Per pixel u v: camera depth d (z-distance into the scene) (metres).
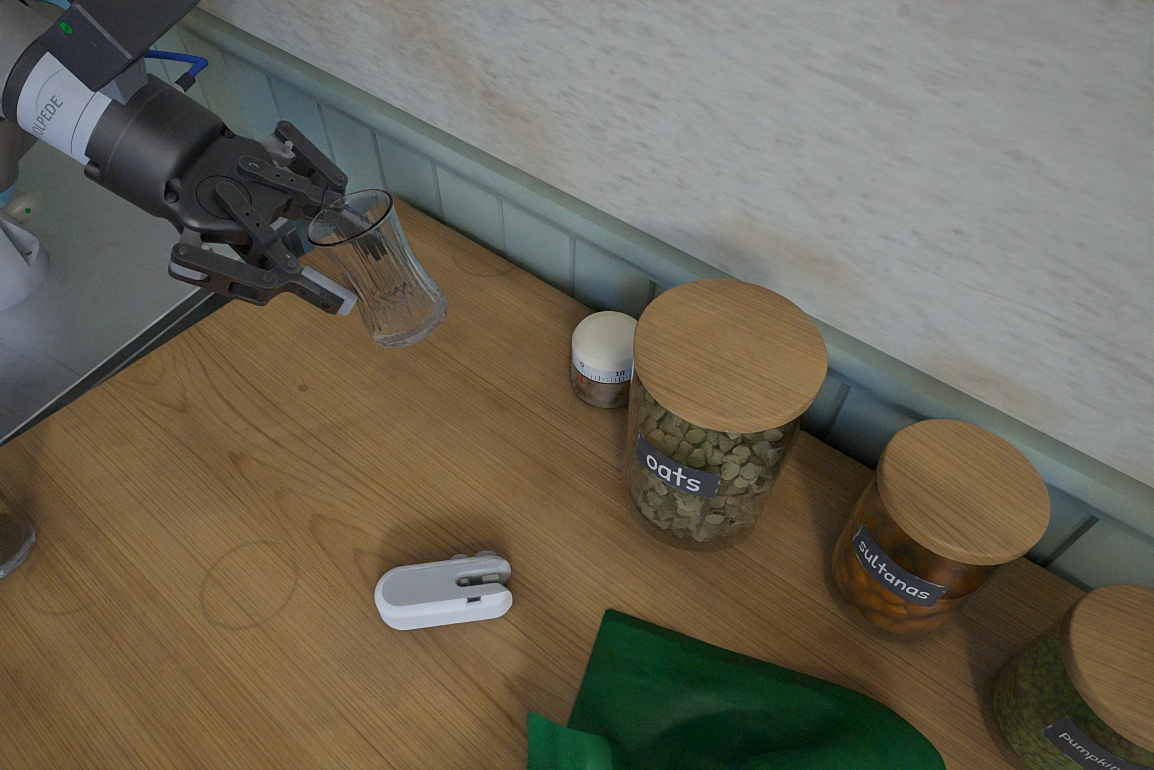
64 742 0.457
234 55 0.870
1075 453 0.487
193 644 0.496
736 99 0.494
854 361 0.542
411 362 0.656
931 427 0.451
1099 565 0.525
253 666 0.488
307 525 0.553
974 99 0.401
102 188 0.875
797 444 0.604
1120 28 0.343
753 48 0.464
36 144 0.930
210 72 0.947
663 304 0.474
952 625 0.510
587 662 0.491
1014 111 0.392
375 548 0.542
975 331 0.484
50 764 0.449
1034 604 0.520
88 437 0.602
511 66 0.609
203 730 0.462
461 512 0.561
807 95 0.460
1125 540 0.499
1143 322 0.414
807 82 0.455
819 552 0.543
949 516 0.412
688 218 0.585
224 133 0.482
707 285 0.485
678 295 0.479
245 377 0.643
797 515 0.563
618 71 0.542
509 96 0.632
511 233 0.738
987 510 0.414
